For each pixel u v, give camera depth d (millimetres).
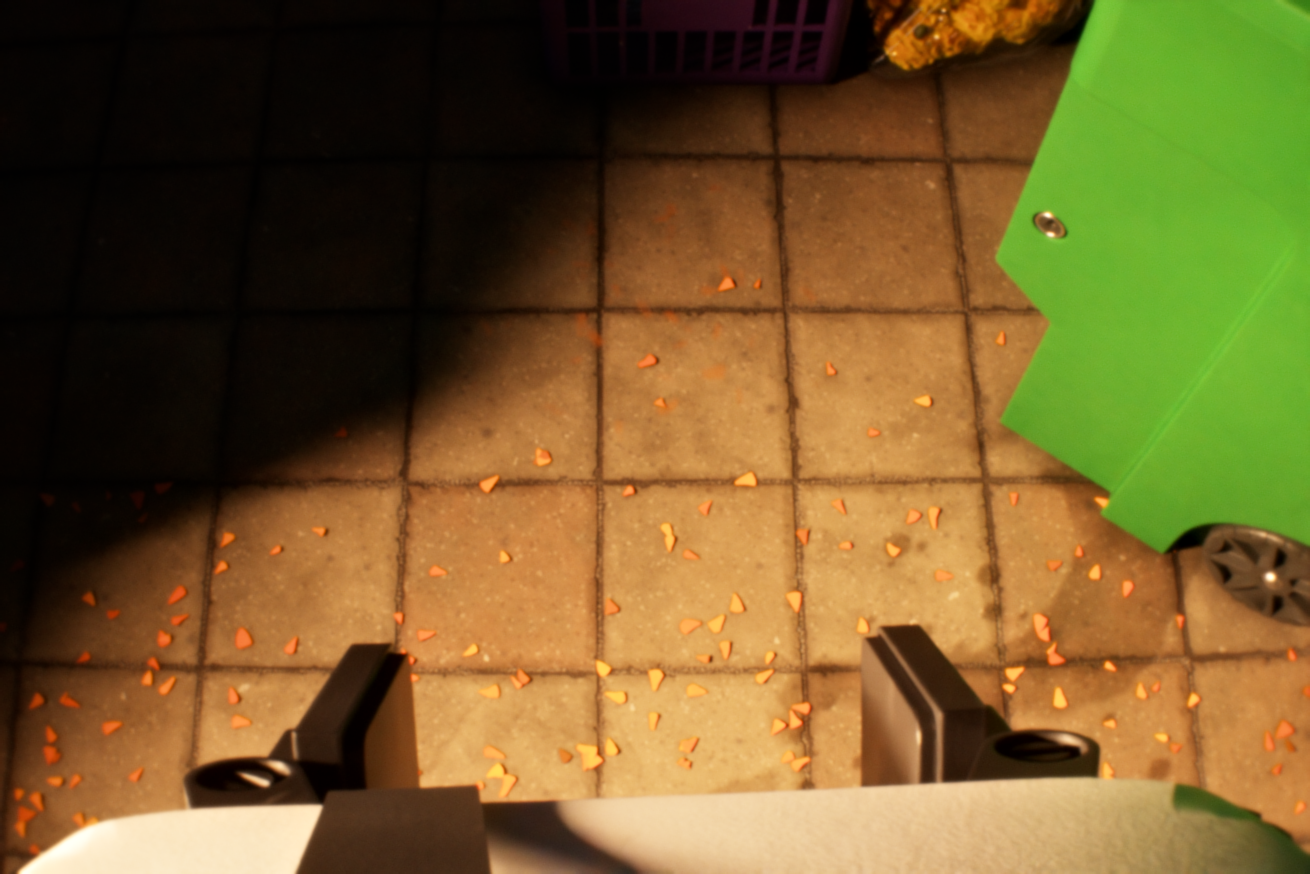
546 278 1653
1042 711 1470
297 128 1728
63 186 1693
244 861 101
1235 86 971
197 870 99
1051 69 1787
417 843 98
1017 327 1642
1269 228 1102
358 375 1602
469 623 1496
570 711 1462
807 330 1634
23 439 1564
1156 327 1293
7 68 1765
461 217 1682
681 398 1598
